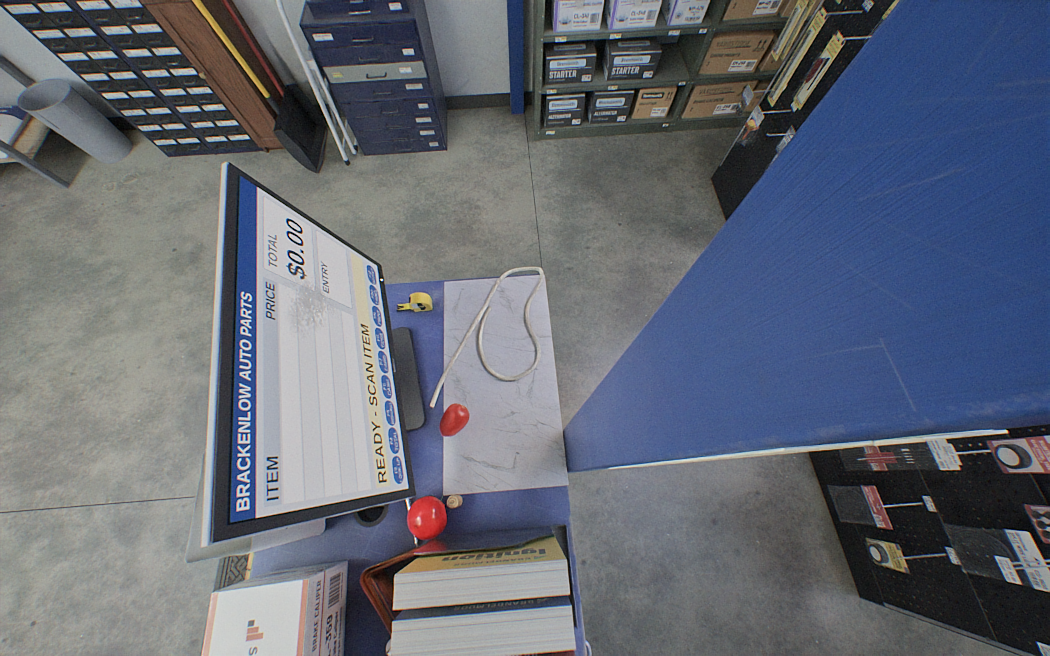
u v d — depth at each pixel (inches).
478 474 29.65
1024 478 37.84
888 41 3.27
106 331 78.26
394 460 25.11
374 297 30.15
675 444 8.47
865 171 3.56
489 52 90.13
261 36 83.38
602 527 63.19
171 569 61.49
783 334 4.81
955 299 2.91
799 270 4.46
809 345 4.39
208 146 95.08
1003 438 39.26
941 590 47.07
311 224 25.92
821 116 4.00
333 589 25.09
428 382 32.65
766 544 61.96
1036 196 2.43
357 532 28.20
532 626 16.81
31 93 85.38
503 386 32.39
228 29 75.14
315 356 21.80
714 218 87.87
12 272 84.15
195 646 57.50
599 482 65.91
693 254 84.07
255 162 96.32
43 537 63.50
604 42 89.86
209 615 21.92
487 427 31.05
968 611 44.31
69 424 70.85
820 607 58.56
